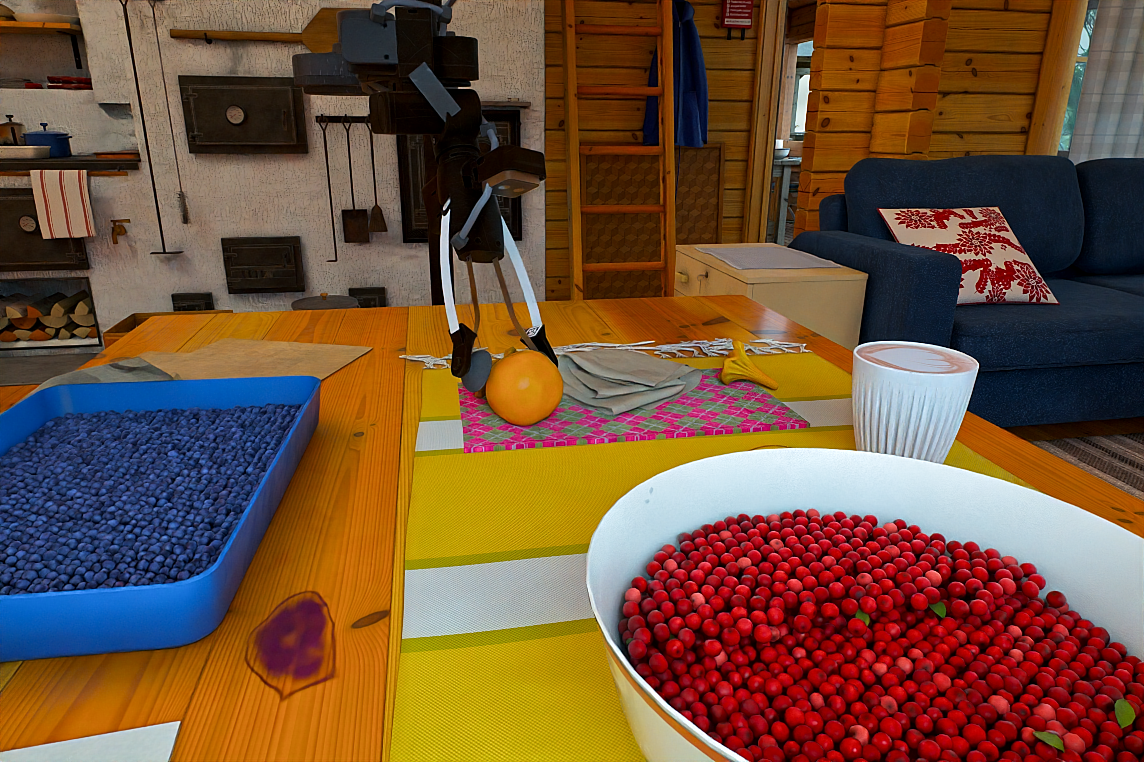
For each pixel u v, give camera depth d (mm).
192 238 3341
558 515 531
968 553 364
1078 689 283
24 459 573
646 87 3768
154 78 3120
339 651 395
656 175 4272
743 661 296
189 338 978
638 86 4122
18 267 3220
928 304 2160
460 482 580
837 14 3005
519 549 488
